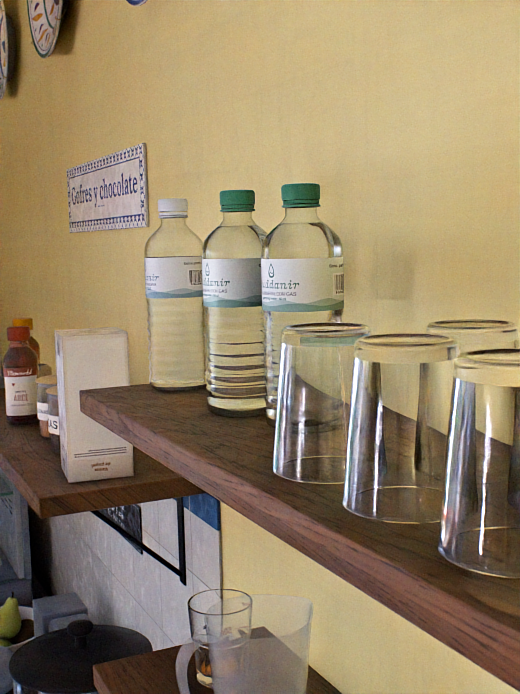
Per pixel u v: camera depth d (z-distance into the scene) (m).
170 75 1.278
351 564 0.475
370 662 0.894
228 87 1.101
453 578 0.419
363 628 0.902
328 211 0.904
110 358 1.209
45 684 1.211
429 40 0.735
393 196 0.798
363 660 0.906
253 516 0.586
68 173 1.825
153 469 1.272
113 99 1.533
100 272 1.687
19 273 2.414
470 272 0.710
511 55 0.650
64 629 1.379
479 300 0.703
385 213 0.812
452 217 0.725
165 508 1.425
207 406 0.872
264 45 1.005
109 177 1.565
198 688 0.967
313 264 0.720
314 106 0.914
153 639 1.535
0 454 1.400
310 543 0.516
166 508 1.420
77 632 1.278
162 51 1.300
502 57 0.659
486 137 0.681
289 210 0.980
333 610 0.956
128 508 1.603
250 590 1.154
